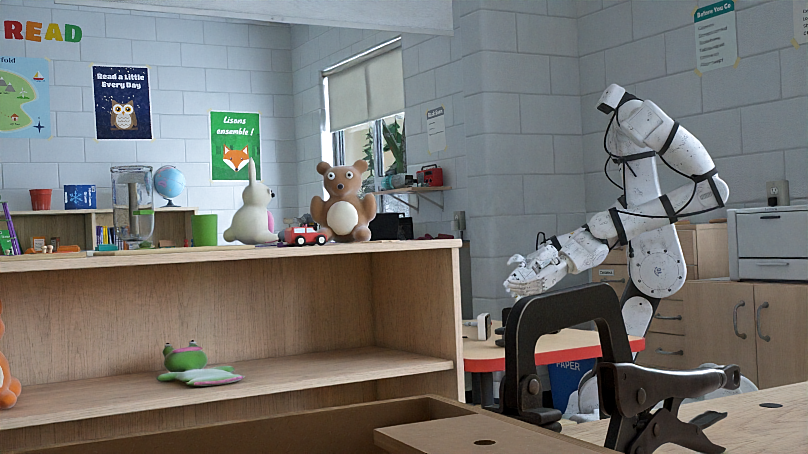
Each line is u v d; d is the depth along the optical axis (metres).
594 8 4.468
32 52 6.850
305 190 7.740
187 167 7.416
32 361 1.911
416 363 1.965
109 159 7.110
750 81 3.669
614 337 0.500
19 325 1.900
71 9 6.999
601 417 2.330
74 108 6.990
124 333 2.006
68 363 1.946
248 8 3.708
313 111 7.537
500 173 4.327
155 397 1.680
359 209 2.049
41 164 6.861
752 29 3.652
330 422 0.261
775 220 2.896
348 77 7.090
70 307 1.951
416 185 6.072
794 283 2.870
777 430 0.665
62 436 1.936
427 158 5.933
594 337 2.357
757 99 3.643
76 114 6.996
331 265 2.260
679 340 3.448
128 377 1.949
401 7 4.068
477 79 4.333
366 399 2.299
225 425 0.248
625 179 2.651
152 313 2.037
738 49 3.719
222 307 2.118
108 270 1.992
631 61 4.257
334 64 7.191
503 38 4.354
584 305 0.477
